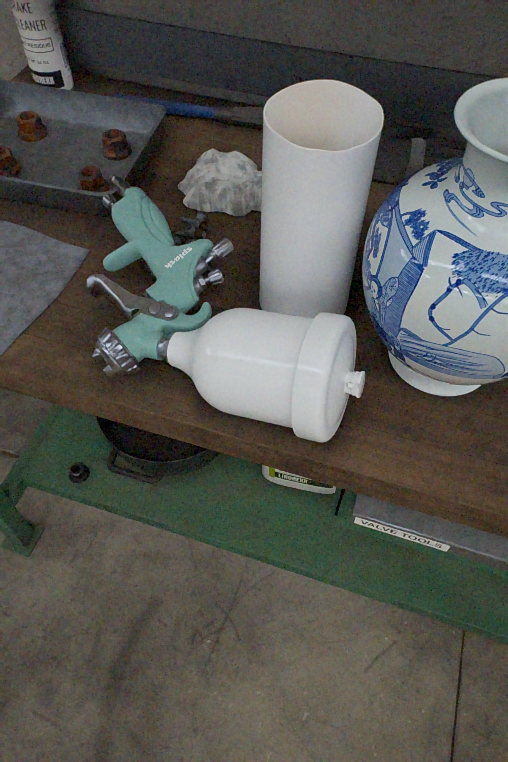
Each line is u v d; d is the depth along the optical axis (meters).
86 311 0.756
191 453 1.402
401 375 0.691
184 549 1.495
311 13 0.953
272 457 0.655
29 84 0.984
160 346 0.654
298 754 1.242
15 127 0.993
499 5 0.868
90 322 0.745
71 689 1.311
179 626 1.387
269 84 1.044
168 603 1.418
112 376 0.695
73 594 1.430
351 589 1.245
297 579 1.452
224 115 0.993
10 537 1.458
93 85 1.082
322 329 0.556
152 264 0.718
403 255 0.529
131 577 1.454
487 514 0.603
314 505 1.331
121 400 0.675
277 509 1.324
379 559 1.259
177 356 0.638
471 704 1.299
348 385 0.572
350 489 0.655
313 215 0.592
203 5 0.997
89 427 1.449
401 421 0.660
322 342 0.546
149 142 0.916
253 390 0.574
